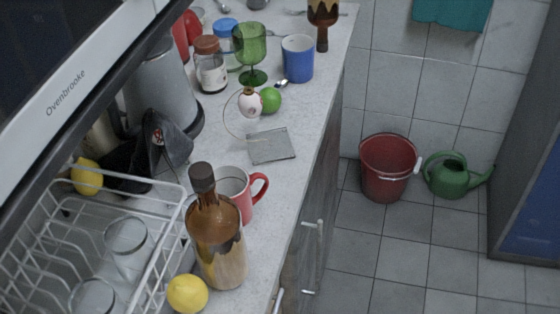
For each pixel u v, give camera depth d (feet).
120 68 1.600
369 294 5.463
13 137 1.129
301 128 3.309
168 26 1.870
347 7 4.504
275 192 2.915
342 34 4.153
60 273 2.529
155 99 2.947
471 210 6.243
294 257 3.170
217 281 2.338
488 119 5.794
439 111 5.940
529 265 5.563
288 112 3.434
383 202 6.353
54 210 2.829
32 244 2.641
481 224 6.069
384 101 6.084
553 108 4.087
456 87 5.601
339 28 4.227
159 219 2.689
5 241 1.149
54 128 1.292
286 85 3.624
